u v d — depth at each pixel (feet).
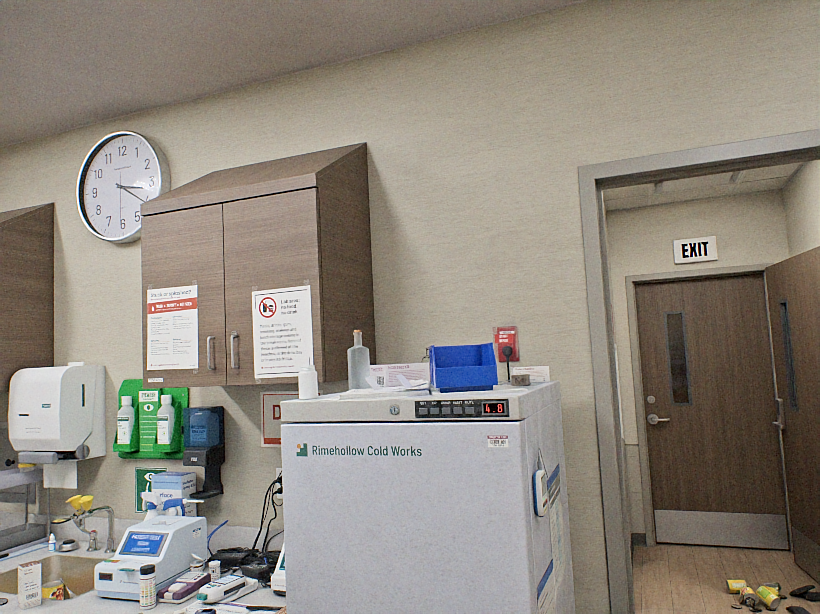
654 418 16.433
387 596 4.527
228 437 8.062
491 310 6.866
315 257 6.227
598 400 6.349
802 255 12.660
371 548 4.597
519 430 4.250
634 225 16.688
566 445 6.477
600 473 6.335
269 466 7.803
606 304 6.538
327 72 7.850
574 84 6.681
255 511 7.839
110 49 7.243
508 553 4.221
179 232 6.897
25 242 9.028
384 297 7.359
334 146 7.744
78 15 6.528
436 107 7.264
